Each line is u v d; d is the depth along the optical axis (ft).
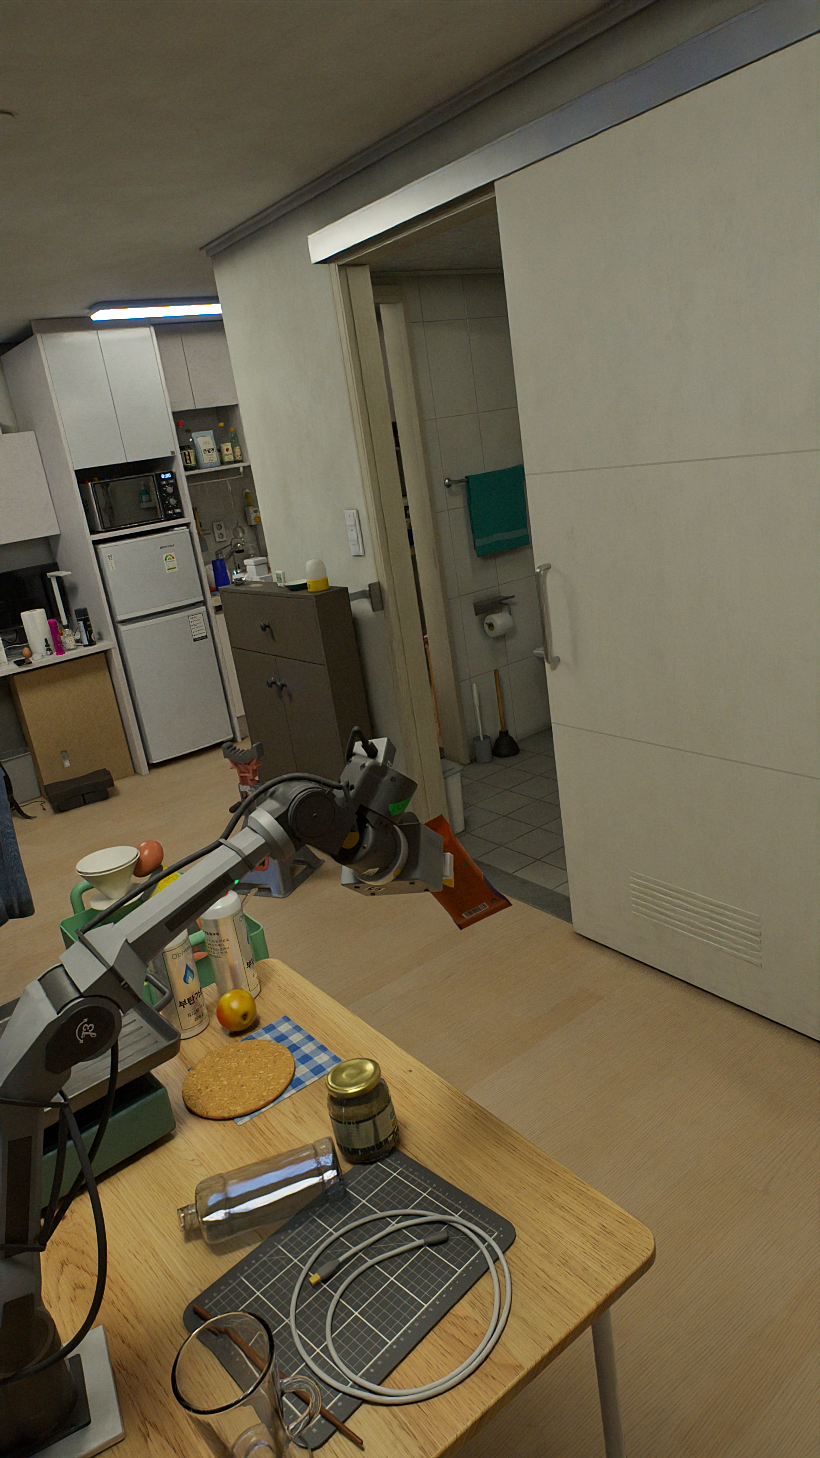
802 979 7.286
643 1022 7.940
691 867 7.870
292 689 11.390
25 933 11.284
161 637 16.326
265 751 12.575
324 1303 3.078
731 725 7.106
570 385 7.370
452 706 14.435
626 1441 4.759
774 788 6.964
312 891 11.223
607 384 7.083
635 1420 4.850
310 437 10.869
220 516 19.069
